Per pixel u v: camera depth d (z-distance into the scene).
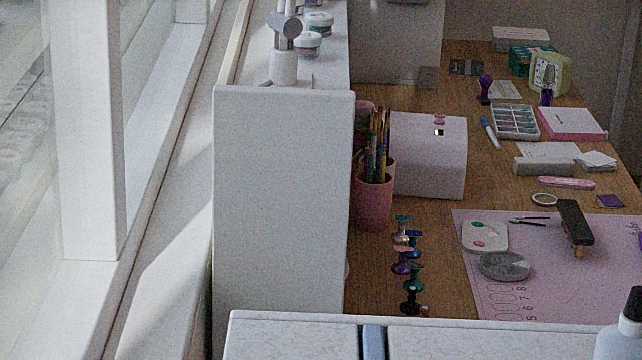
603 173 1.765
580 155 1.796
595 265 1.475
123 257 1.011
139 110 1.343
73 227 0.977
